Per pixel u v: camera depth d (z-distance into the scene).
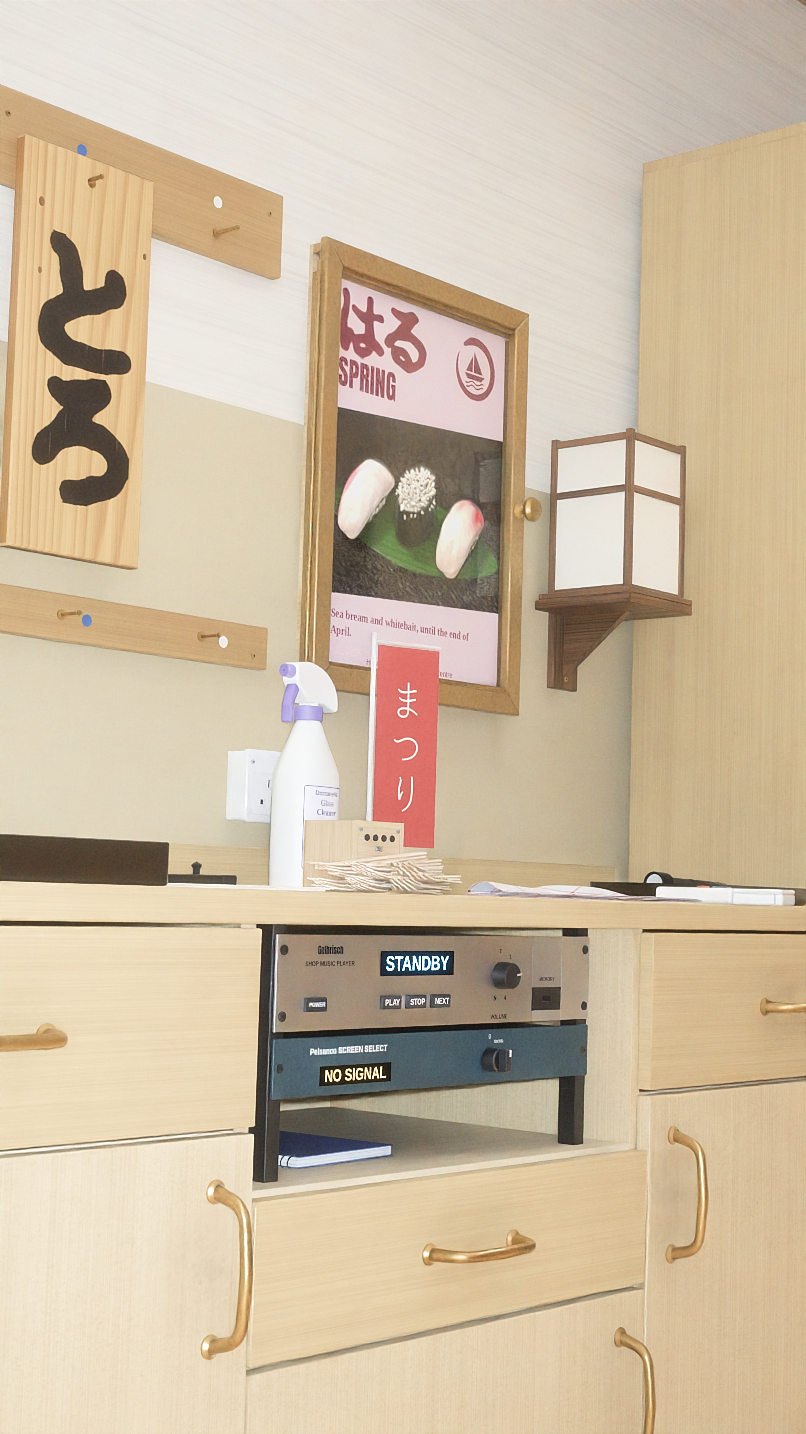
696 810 2.939
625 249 3.102
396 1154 2.053
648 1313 2.189
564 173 2.989
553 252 2.962
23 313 2.176
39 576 2.226
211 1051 1.717
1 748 2.179
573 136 3.009
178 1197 1.683
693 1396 2.250
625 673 3.065
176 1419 1.674
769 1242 2.380
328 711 2.387
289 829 2.306
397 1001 1.953
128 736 2.315
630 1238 2.169
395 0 2.712
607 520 2.824
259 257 2.478
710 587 2.955
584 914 2.123
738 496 2.936
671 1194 2.230
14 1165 1.558
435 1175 1.951
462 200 2.806
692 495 2.989
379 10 2.686
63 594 2.230
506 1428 2.000
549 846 2.908
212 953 1.721
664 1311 2.212
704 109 3.285
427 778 2.465
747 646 2.906
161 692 2.356
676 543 2.888
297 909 1.800
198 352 2.418
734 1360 2.315
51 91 2.261
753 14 3.411
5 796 2.181
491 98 2.862
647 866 2.987
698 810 2.937
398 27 2.714
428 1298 1.918
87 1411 1.604
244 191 2.462
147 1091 1.662
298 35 2.567
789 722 2.851
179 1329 1.680
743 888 2.604
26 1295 1.562
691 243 3.027
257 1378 1.745
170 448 2.379
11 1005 1.560
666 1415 2.209
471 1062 2.042
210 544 2.422
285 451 2.524
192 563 2.399
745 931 2.812
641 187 3.140
